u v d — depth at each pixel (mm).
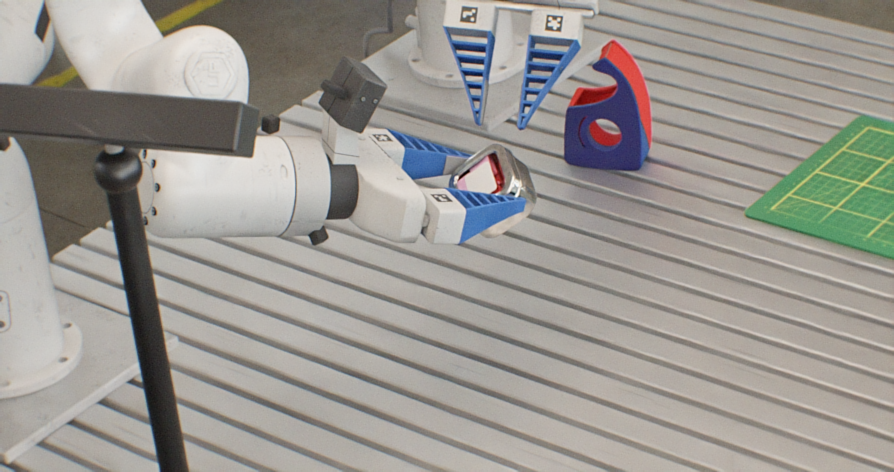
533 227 2131
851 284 1997
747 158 2206
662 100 2330
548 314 2000
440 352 1964
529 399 1891
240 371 1967
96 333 2020
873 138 2211
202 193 1676
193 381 1960
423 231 1751
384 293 2056
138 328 1341
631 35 2463
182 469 1393
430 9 2352
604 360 1930
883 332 1926
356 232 2156
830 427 1817
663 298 2005
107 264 2145
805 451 1793
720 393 1872
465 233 1751
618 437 1839
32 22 1900
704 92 2338
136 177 1292
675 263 2053
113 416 1925
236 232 1711
